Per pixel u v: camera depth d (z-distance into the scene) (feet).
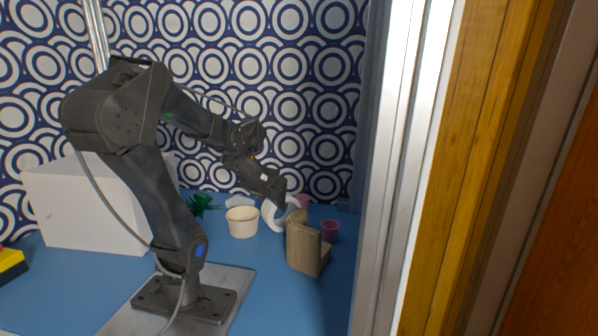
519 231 2.484
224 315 1.579
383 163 0.732
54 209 2.131
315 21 2.406
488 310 2.835
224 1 2.524
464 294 3.077
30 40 2.335
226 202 2.890
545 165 2.251
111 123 0.996
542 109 2.120
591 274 1.879
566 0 1.943
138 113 1.092
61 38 2.578
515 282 2.618
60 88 2.608
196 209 2.784
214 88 2.842
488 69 2.596
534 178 2.303
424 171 0.714
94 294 1.818
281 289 1.866
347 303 1.758
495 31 2.483
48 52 2.480
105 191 1.994
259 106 2.796
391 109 0.681
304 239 1.894
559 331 2.101
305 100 2.666
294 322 1.626
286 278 1.962
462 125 2.812
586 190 1.971
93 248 2.218
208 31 2.653
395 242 0.805
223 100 2.865
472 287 2.914
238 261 2.130
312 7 2.374
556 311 2.145
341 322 1.628
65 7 2.589
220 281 1.869
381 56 0.720
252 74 2.699
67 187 2.033
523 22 2.418
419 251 3.416
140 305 1.649
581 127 2.057
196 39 2.708
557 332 2.119
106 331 1.515
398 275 0.842
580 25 1.901
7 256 1.908
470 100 2.718
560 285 2.128
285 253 2.224
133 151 1.116
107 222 2.097
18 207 2.356
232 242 2.359
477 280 2.824
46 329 1.576
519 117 2.359
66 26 2.613
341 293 1.835
